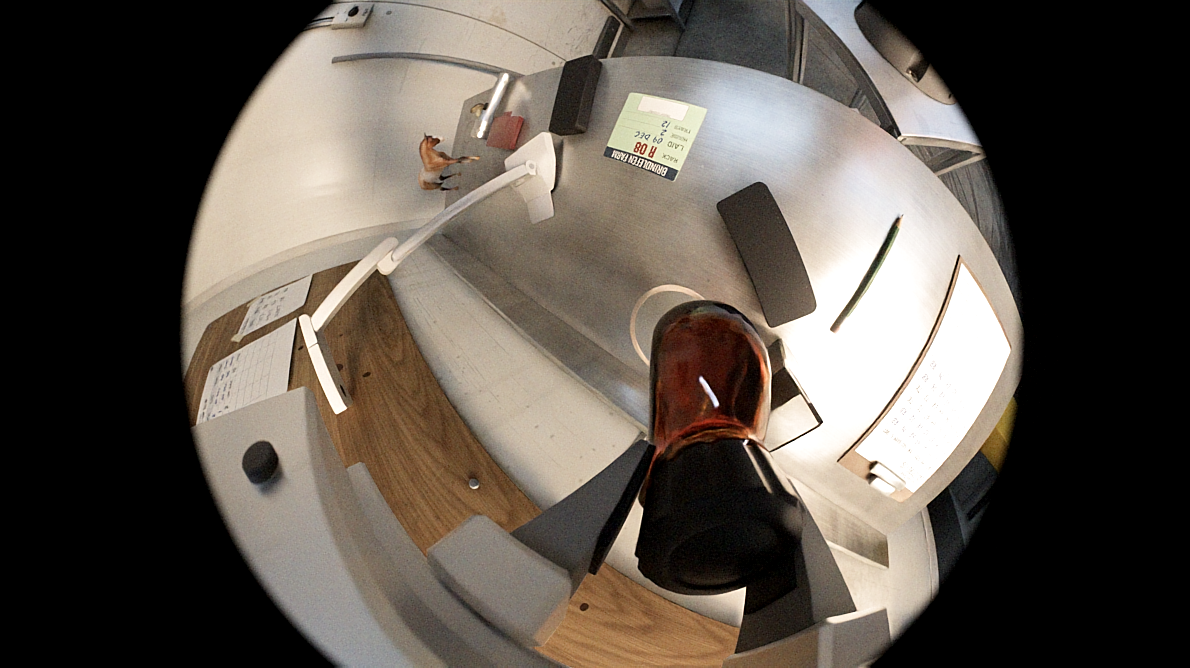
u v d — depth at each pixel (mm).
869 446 154
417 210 668
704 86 164
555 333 370
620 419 290
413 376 223
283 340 134
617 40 688
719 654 56
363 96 221
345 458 114
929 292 80
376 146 387
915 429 101
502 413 247
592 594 111
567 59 652
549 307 420
